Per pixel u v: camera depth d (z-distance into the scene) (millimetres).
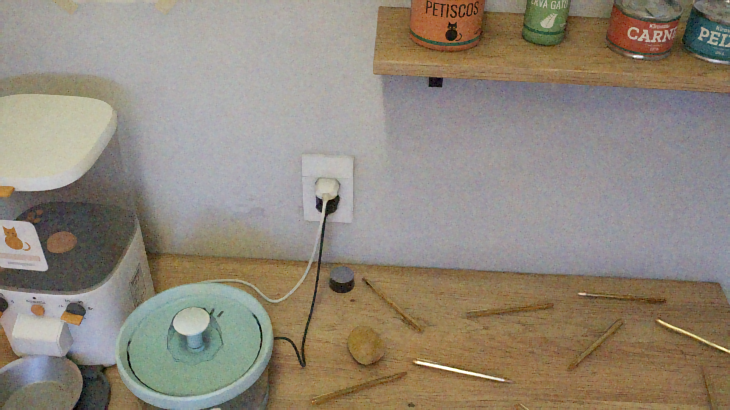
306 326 1060
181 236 1161
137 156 1067
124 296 962
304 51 947
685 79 780
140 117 1024
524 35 835
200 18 925
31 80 994
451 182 1067
